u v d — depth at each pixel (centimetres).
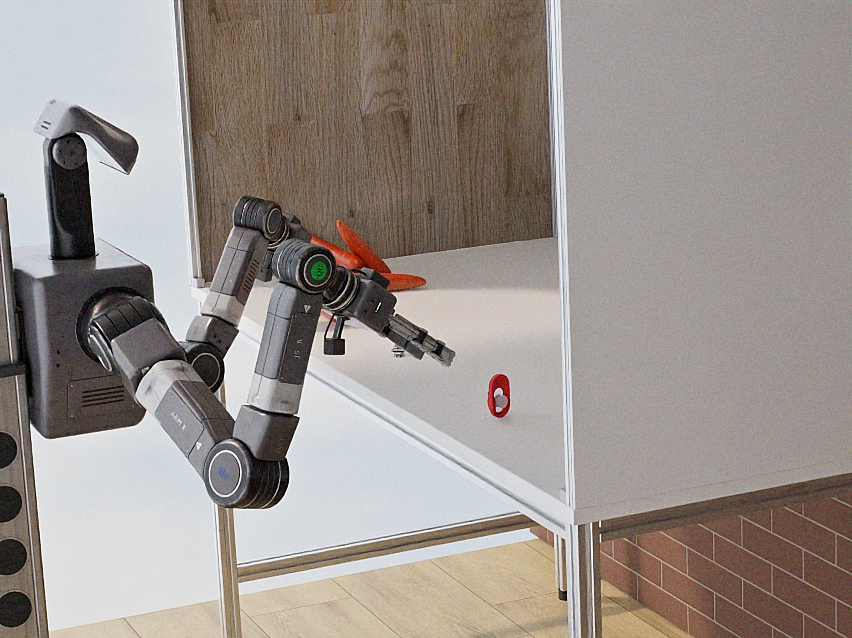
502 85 452.7
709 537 441.9
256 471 301.0
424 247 452.6
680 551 454.2
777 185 287.7
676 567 456.8
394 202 447.7
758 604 427.2
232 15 425.6
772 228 288.7
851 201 293.0
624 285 281.0
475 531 466.5
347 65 437.6
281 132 434.5
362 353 371.9
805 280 292.5
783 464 296.9
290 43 431.7
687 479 290.9
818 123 288.4
